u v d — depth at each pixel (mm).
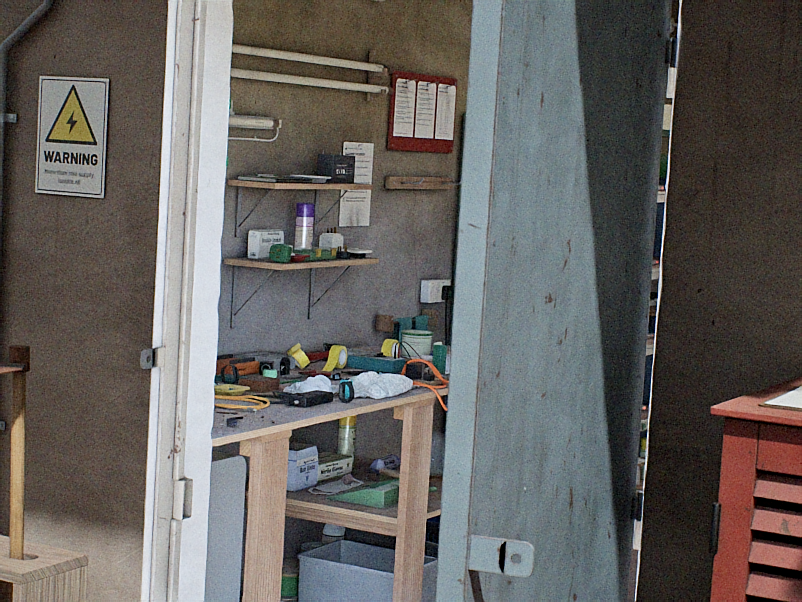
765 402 2344
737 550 2310
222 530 5068
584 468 2449
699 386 2789
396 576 5036
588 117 2270
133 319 3357
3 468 3548
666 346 2814
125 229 3354
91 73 3374
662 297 2813
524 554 1869
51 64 3423
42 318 3473
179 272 3374
